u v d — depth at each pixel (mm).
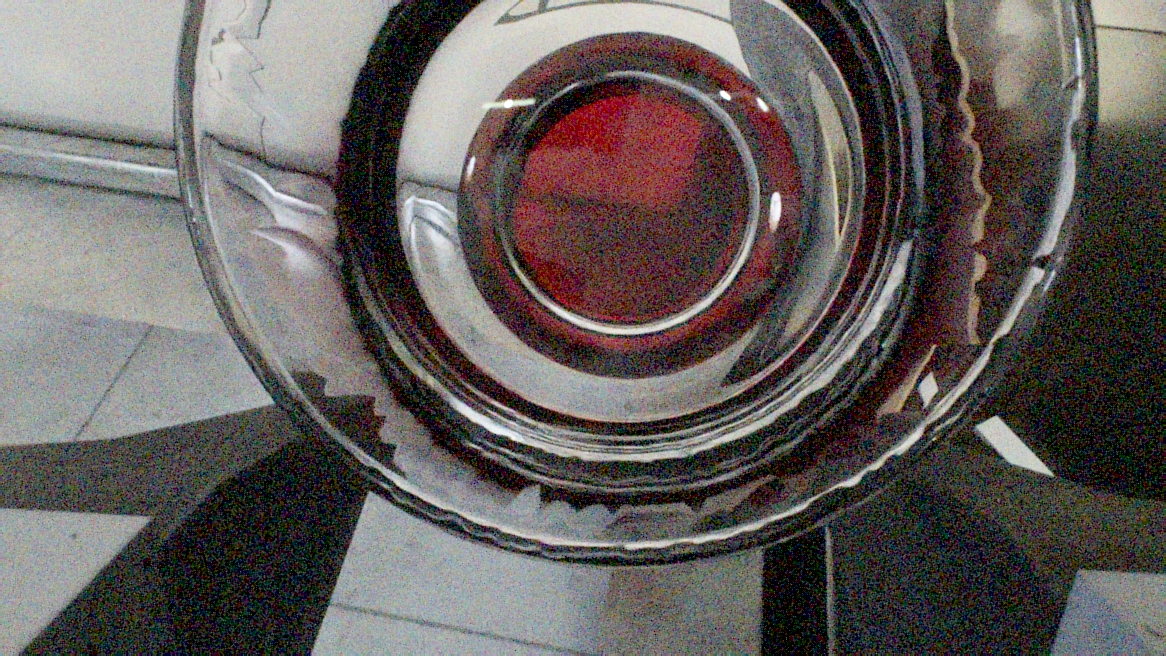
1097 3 340
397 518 228
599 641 209
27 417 247
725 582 220
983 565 62
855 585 90
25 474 60
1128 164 286
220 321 275
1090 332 235
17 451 67
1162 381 224
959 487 71
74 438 243
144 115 300
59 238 300
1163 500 200
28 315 273
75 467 63
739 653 208
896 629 78
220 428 79
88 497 58
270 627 72
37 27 275
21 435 243
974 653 63
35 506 56
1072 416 216
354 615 210
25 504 57
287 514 75
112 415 248
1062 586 53
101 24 268
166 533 54
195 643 58
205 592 59
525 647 206
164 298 282
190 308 279
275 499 72
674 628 211
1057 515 63
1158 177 282
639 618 213
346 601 213
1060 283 248
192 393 254
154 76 283
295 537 77
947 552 68
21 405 250
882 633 81
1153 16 340
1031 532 59
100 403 251
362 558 220
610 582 219
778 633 255
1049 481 74
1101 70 325
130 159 303
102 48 277
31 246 297
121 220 306
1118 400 220
